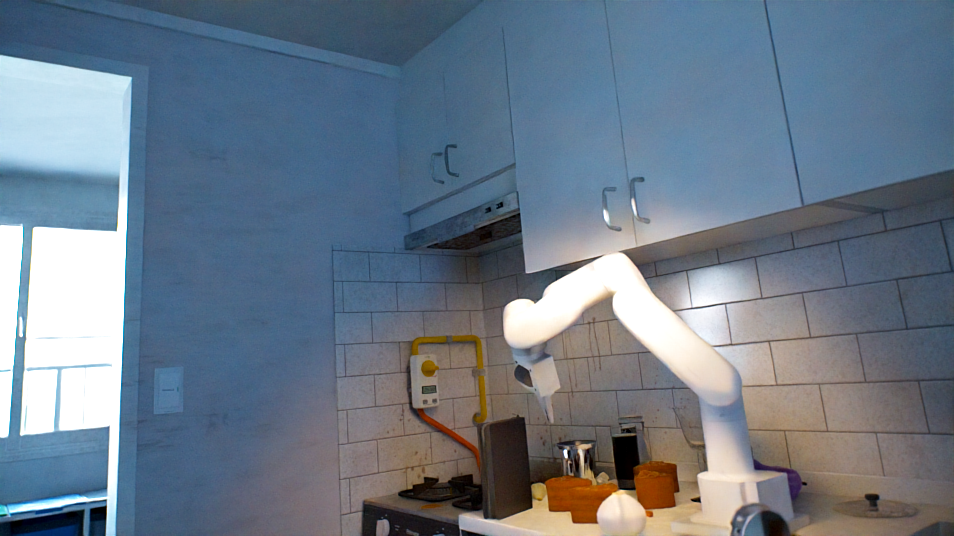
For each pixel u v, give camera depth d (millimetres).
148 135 1961
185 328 1904
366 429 2141
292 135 2227
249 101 2166
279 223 2134
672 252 1741
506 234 2256
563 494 1504
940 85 1061
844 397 1453
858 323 1440
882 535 1129
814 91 1224
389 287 2302
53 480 3200
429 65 2356
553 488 1513
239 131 2124
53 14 1884
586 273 1387
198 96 2072
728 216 1348
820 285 1510
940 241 1327
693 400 1755
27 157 3145
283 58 2270
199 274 1958
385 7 2116
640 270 1924
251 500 1906
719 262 1720
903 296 1373
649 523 1336
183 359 1883
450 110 2192
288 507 1960
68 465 3247
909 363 1356
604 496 1358
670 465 1617
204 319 1939
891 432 1374
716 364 1187
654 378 1859
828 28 1211
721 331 1702
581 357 2087
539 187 1814
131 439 1760
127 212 1875
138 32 2009
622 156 1584
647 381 1878
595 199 1645
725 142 1365
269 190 2139
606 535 1270
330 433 2081
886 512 1252
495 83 2005
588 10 1708
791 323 1558
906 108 1099
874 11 1149
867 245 1436
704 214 1393
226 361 1949
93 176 3483
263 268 2072
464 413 2366
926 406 1327
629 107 1577
